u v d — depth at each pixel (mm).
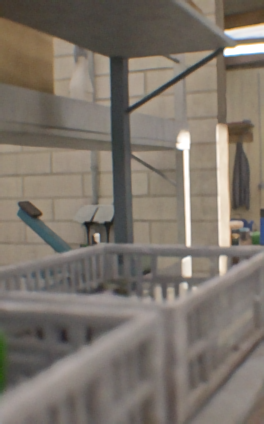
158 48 1078
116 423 388
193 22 899
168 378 499
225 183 1945
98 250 937
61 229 2060
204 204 1885
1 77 941
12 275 729
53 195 2059
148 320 443
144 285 1463
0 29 935
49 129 1068
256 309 774
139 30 939
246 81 6577
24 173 2091
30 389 293
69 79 2008
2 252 2146
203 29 945
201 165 1879
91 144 1368
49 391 304
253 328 761
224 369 618
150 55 1139
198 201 1890
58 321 485
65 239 2058
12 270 730
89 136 1210
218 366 622
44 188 2069
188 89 1873
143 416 470
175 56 1745
